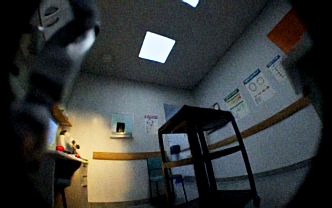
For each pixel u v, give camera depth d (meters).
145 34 1.809
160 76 2.813
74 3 0.188
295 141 0.947
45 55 0.181
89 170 1.365
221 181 1.981
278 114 1.248
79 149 1.461
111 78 2.516
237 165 1.763
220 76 2.490
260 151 1.428
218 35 1.963
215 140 2.405
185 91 3.398
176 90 3.246
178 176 1.436
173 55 2.315
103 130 1.826
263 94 1.529
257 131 1.541
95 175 1.366
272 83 1.386
